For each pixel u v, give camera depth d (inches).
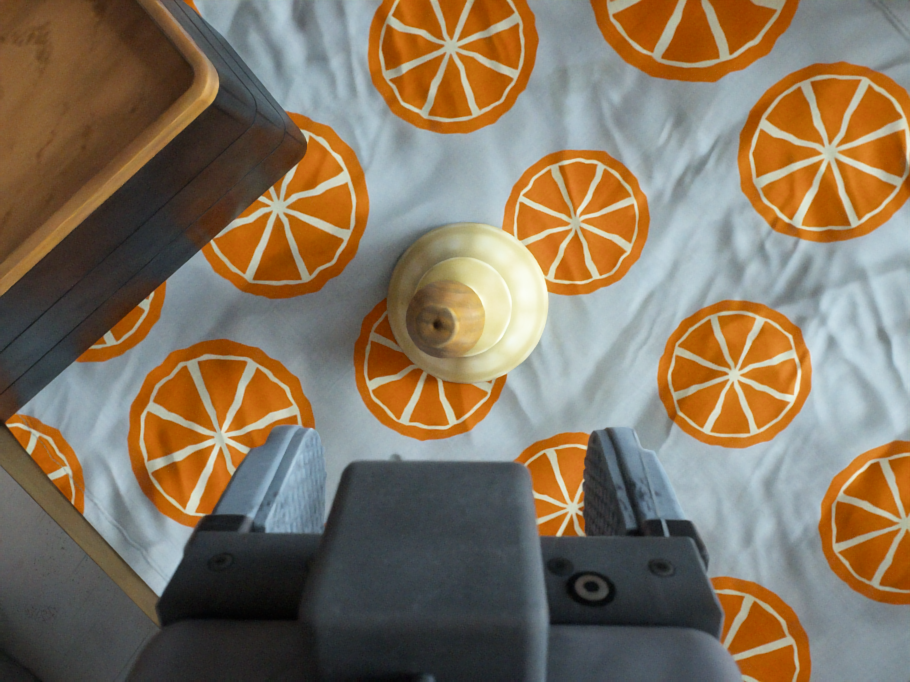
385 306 14.11
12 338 11.48
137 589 15.09
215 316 14.40
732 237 13.52
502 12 13.45
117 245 11.26
